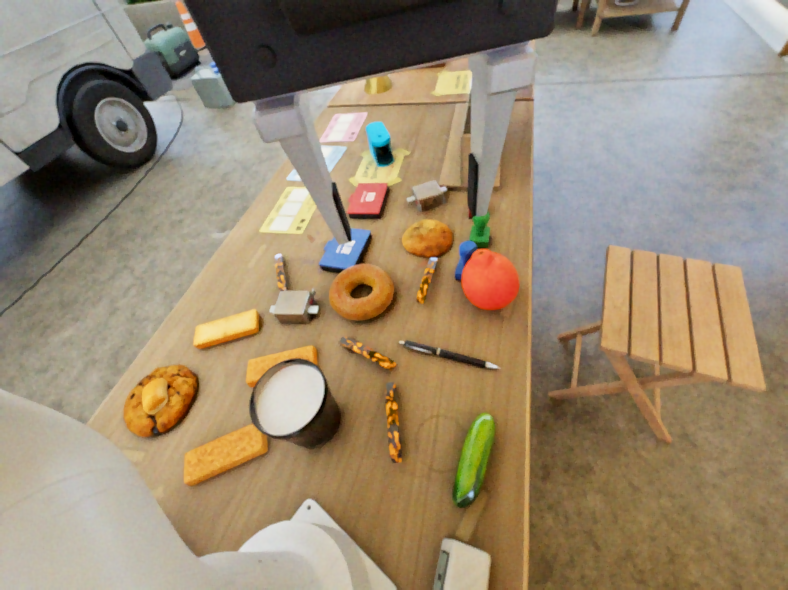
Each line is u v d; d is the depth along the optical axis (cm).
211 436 44.5
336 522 36.6
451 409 42.2
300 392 37.2
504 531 34.1
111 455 19.1
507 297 45.3
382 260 59.6
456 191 68.4
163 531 16.8
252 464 41.6
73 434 18.4
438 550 33.9
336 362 48.5
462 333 48.5
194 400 48.1
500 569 32.4
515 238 58.3
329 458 40.7
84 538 14.7
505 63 11.8
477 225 54.7
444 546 32.1
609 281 81.4
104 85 218.4
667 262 82.3
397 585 32.7
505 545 33.4
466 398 42.8
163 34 347.5
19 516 14.9
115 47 223.0
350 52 10.5
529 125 79.6
